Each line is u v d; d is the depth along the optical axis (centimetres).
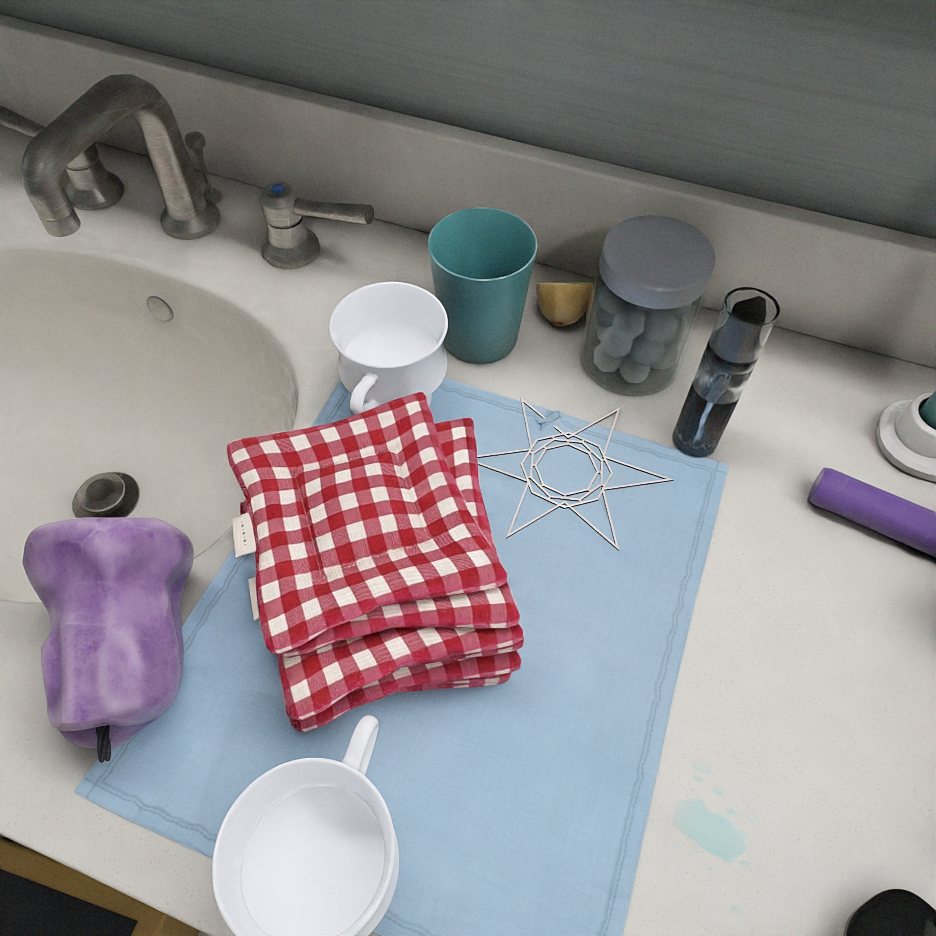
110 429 75.6
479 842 42.2
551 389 60.1
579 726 45.7
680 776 44.3
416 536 43.5
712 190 58.0
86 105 55.1
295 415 64.0
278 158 69.6
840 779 44.4
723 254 60.4
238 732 45.4
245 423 73.0
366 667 41.2
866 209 55.7
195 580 50.8
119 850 42.0
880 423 57.4
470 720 45.9
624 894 41.0
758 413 59.0
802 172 55.3
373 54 60.5
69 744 45.0
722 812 43.3
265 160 70.4
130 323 73.1
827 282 59.0
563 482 55.3
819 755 45.1
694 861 41.9
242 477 45.4
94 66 69.3
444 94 60.9
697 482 55.4
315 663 41.2
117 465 73.8
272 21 61.6
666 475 55.7
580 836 42.5
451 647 42.0
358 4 57.8
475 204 65.4
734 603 50.3
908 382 60.9
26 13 70.3
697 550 52.3
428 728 45.6
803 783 44.2
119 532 42.6
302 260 67.1
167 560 44.9
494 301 55.1
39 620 49.2
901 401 58.5
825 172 54.7
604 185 59.5
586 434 57.7
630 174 59.0
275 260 67.0
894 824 43.1
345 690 40.8
